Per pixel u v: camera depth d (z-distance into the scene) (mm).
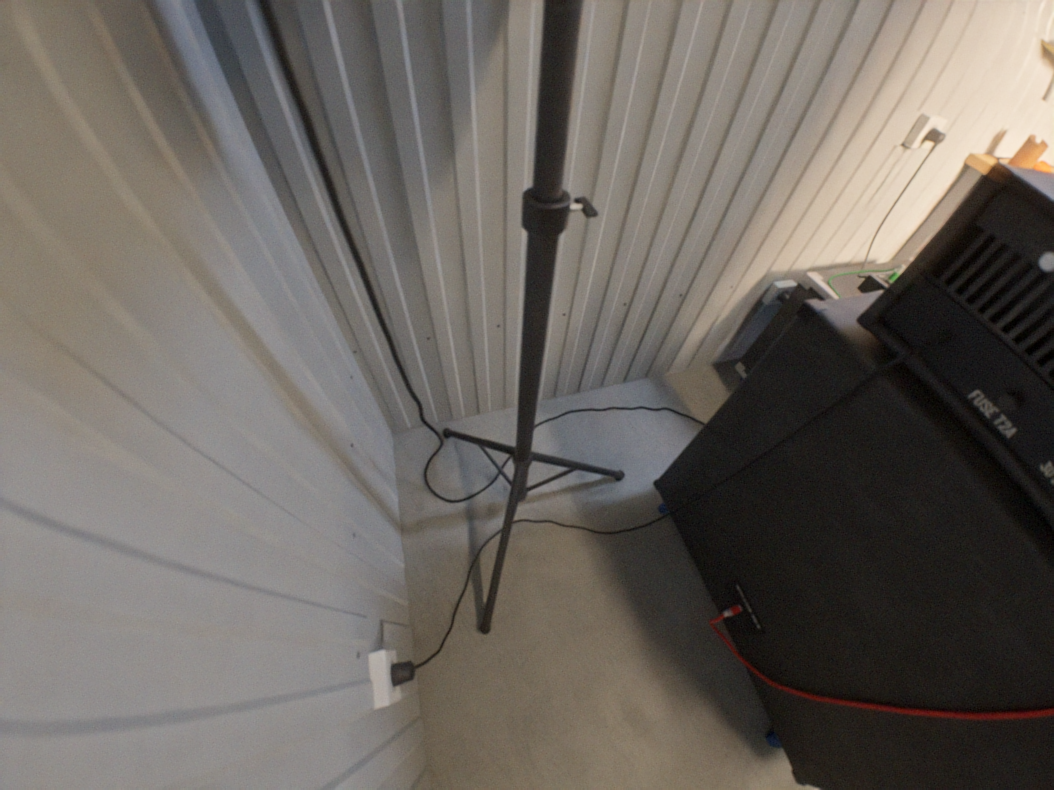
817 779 638
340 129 570
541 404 1419
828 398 530
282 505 449
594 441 1326
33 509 169
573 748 818
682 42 588
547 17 258
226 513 333
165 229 313
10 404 166
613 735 833
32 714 137
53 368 191
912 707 451
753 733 829
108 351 239
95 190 242
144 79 298
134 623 212
